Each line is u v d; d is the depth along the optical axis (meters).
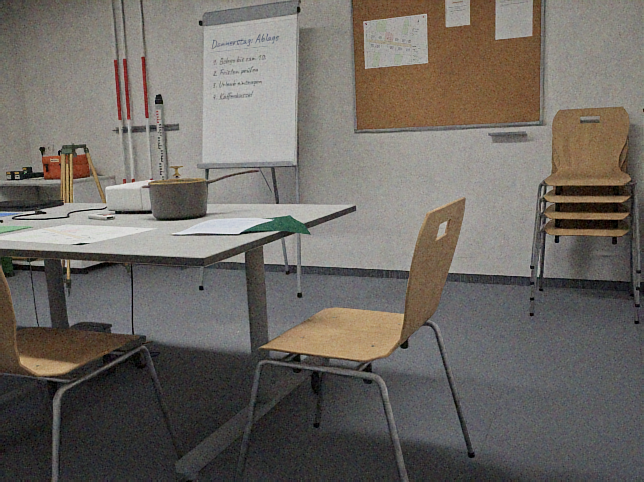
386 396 1.507
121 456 2.056
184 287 4.349
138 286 4.443
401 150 4.149
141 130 4.971
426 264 1.553
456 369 2.657
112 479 1.919
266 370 2.034
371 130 4.186
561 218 3.255
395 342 1.643
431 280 1.648
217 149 4.128
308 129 4.396
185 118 4.797
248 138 4.030
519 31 3.712
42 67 5.293
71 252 1.631
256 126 4.004
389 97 4.101
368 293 3.959
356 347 1.644
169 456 2.041
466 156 3.983
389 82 4.084
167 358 2.955
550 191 3.525
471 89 3.881
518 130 3.828
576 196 3.254
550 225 3.427
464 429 1.936
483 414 2.233
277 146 3.945
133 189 2.359
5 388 2.681
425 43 3.946
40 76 5.320
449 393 2.422
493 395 2.386
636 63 3.512
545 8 3.651
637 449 1.949
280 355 2.925
